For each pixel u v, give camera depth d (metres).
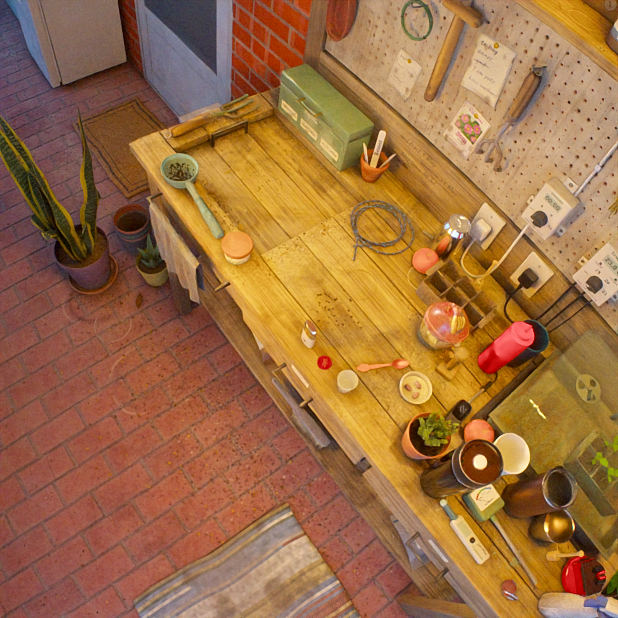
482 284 1.143
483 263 1.197
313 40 1.251
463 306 1.069
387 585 1.622
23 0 1.979
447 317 0.957
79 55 2.349
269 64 1.562
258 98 1.353
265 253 1.112
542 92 0.833
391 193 1.261
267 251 1.152
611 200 0.833
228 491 1.690
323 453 1.572
